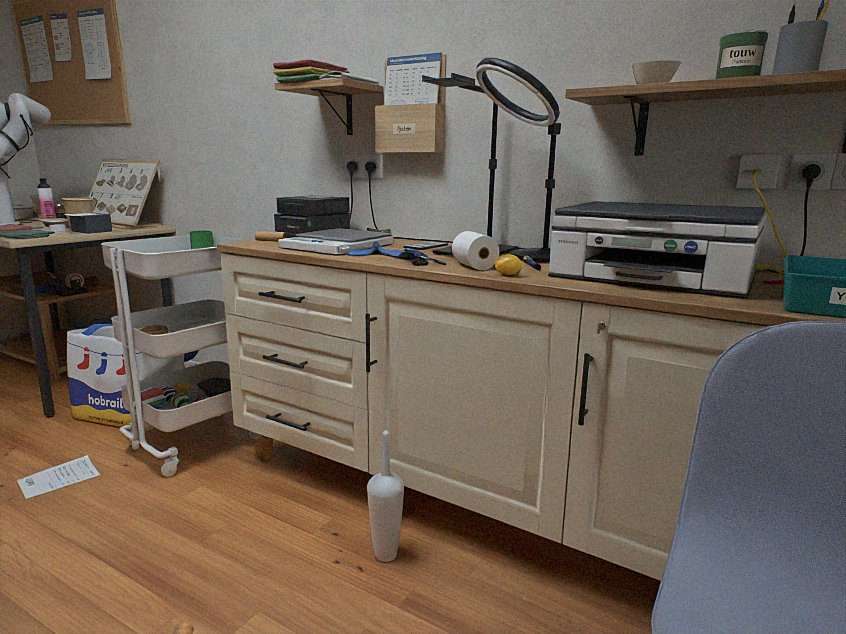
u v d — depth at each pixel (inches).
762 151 57.53
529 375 54.46
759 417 37.47
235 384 78.43
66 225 104.14
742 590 34.20
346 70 81.34
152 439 89.13
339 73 73.97
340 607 56.23
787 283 42.69
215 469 80.66
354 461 69.40
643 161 63.34
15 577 60.43
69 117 118.83
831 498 36.10
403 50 75.95
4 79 122.61
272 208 94.80
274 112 90.10
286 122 89.24
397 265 60.56
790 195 57.10
